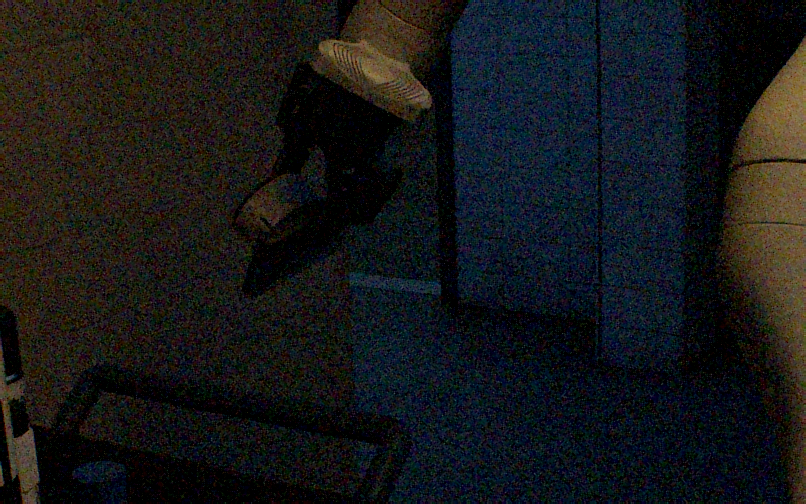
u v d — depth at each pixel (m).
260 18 1.874
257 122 1.892
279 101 1.932
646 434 3.276
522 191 4.156
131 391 1.225
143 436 1.739
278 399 1.155
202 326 1.828
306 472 2.084
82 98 1.584
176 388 1.200
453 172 4.257
